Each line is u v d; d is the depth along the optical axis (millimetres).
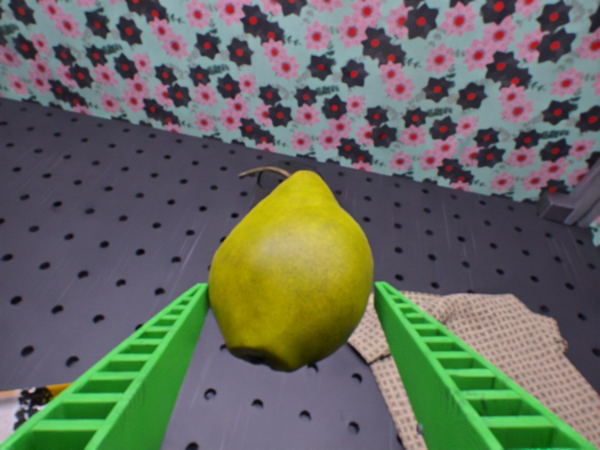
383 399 412
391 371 433
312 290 131
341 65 576
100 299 458
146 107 691
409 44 538
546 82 540
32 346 411
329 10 527
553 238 626
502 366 450
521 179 654
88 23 602
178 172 637
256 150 705
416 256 564
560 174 634
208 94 650
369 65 568
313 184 170
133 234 533
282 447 369
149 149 671
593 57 508
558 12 481
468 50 530
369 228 594
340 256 137
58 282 468
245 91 634
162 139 696
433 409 93
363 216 612
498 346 465
